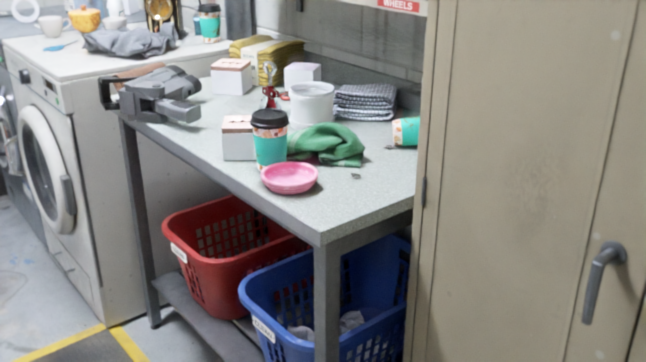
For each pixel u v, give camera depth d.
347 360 1.578
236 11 2.278
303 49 2.077
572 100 0.905
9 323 2.319
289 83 1.881
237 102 1.865
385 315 1.573
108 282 2.198
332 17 1.997
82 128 1.953
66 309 2.396
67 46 2.224
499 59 0.987
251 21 2.342
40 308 2.403
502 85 0.995
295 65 1.907
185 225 2.111
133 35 2.041
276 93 1.635
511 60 0.969
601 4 0.834
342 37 1.984
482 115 1.043
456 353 1.256
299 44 2.061
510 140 1.011
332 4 1.980
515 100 0.983
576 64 0.885
